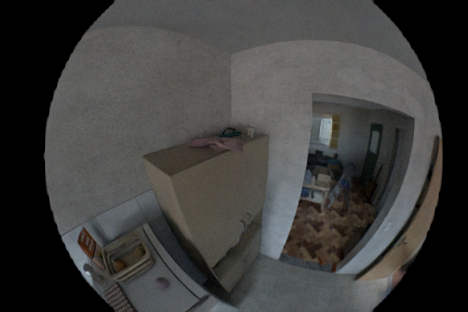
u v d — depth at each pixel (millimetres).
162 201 478
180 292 199
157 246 369
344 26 245
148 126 508
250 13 362
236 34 584
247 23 459
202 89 765
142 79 404
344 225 1680
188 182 367
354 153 3238
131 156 446
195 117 770
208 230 475
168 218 547
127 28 164
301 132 821
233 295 862
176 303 148
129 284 123
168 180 318
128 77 333
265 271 1213
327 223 1871
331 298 492
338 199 2480
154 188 505
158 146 580
